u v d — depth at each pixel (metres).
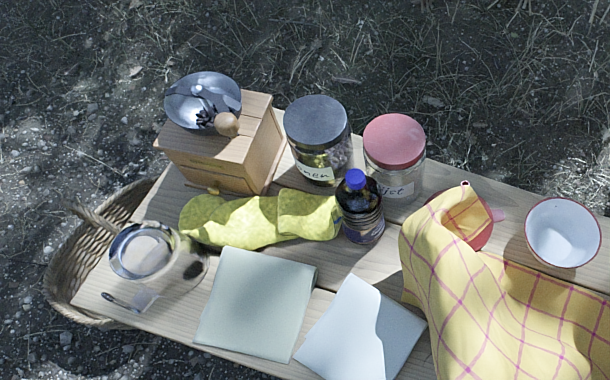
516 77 1.380
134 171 1.314
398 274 0.721
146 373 1.106
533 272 0.744
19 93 1.354
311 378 0.647
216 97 0.607
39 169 1.288
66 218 1.239
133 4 1.420
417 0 1.356
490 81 1.383
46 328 1.124
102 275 0.675
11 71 1.402
